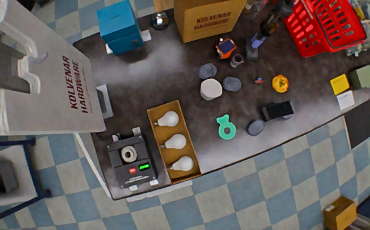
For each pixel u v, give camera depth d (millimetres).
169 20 785
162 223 1528
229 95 777
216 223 1546
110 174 728
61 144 1553
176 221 1535
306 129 778
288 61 803
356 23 616
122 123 749
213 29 738
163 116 720
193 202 1558
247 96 780
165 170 739
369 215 1308
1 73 228
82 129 435
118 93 760
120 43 685
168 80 772
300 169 1619
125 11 612
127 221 1516
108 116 745
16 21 246
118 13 610
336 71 813
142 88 765
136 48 740
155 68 775
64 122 361
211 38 797
